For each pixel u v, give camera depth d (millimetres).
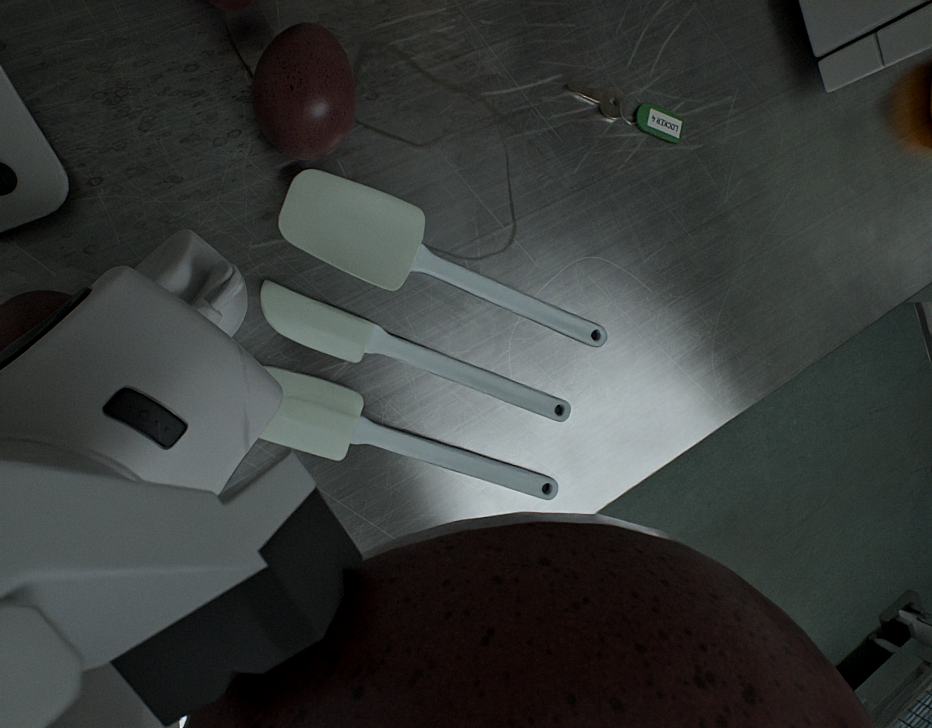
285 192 338
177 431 153
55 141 297
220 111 323
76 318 136
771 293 475
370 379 363
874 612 1923
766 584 1740
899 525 1935
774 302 477
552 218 400
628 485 439
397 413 371
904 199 522
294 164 338
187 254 202
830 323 501
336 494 361
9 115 275
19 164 278
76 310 137
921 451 1947
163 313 149
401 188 361
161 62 311
